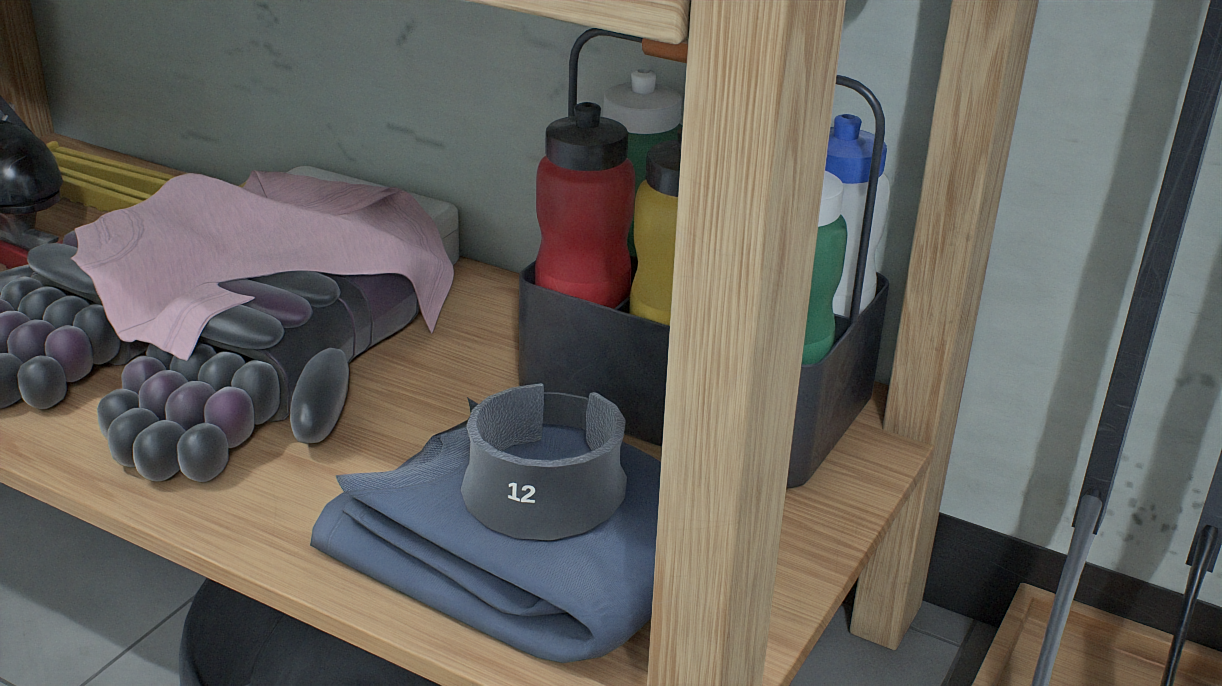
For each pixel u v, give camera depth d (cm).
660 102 107.1
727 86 57.5
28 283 113.2
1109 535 113.2
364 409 110.1
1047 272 105.9
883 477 104.5
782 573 94.5
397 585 90.9
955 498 119.1
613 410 92.5
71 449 104.2
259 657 111.0
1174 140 88.0
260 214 120.6
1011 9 90.6
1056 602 98.3
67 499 99.5
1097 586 115.5
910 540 113.5
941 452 111.9
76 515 99.8
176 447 99.6
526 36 120.4
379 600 90.8
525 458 95.7
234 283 109.0
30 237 125.1
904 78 104.8
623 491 91.9
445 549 88.5
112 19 145.7
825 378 99.1
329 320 109.4
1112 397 96.7
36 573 124.7
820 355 98.9
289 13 132.9
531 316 107.3
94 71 150.7
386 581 91.3
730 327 62.8
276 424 107.9
